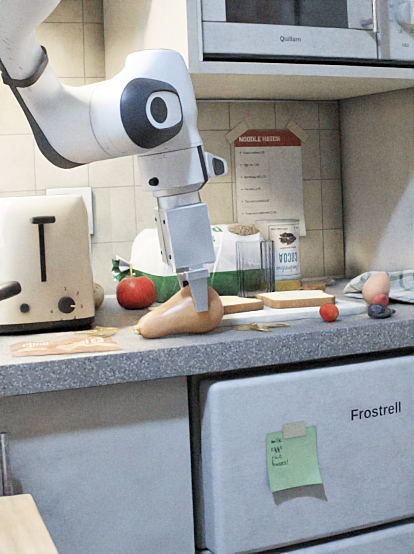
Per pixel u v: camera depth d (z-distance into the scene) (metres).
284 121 1.935
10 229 1.345
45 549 0.896
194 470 1.311
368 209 1.922
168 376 1.210
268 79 1.562
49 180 1.745
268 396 1.272
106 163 1.788
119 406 1.219
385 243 1.878
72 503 1.201
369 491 1.350
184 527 1.267
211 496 1.265
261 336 1.265
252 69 1.481
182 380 1.253
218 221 1.889
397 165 1.821
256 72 1.484
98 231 1.790
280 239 1.790
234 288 1.734
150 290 1.592
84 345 1.208
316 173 1.973
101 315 1.550
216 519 1.260
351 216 1.981
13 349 1.211
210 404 1.249
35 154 1.731
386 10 1.590
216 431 1.247
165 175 1.244
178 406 1.253
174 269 1.337
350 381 1.324
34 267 1.357
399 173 1.817
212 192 1.880
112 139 1.167
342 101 1.976
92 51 1.762
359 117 1.925
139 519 1.240
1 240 1.345
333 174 1.990
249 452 1.266
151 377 1.200
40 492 1.182
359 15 1.569
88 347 1.205
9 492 1.121
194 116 1.258
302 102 1.950
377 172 1.884
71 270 1.376
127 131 1.153
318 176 1.975
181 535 1.266
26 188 1.728
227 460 1.253
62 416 1.189
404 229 1.817
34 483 1.179
